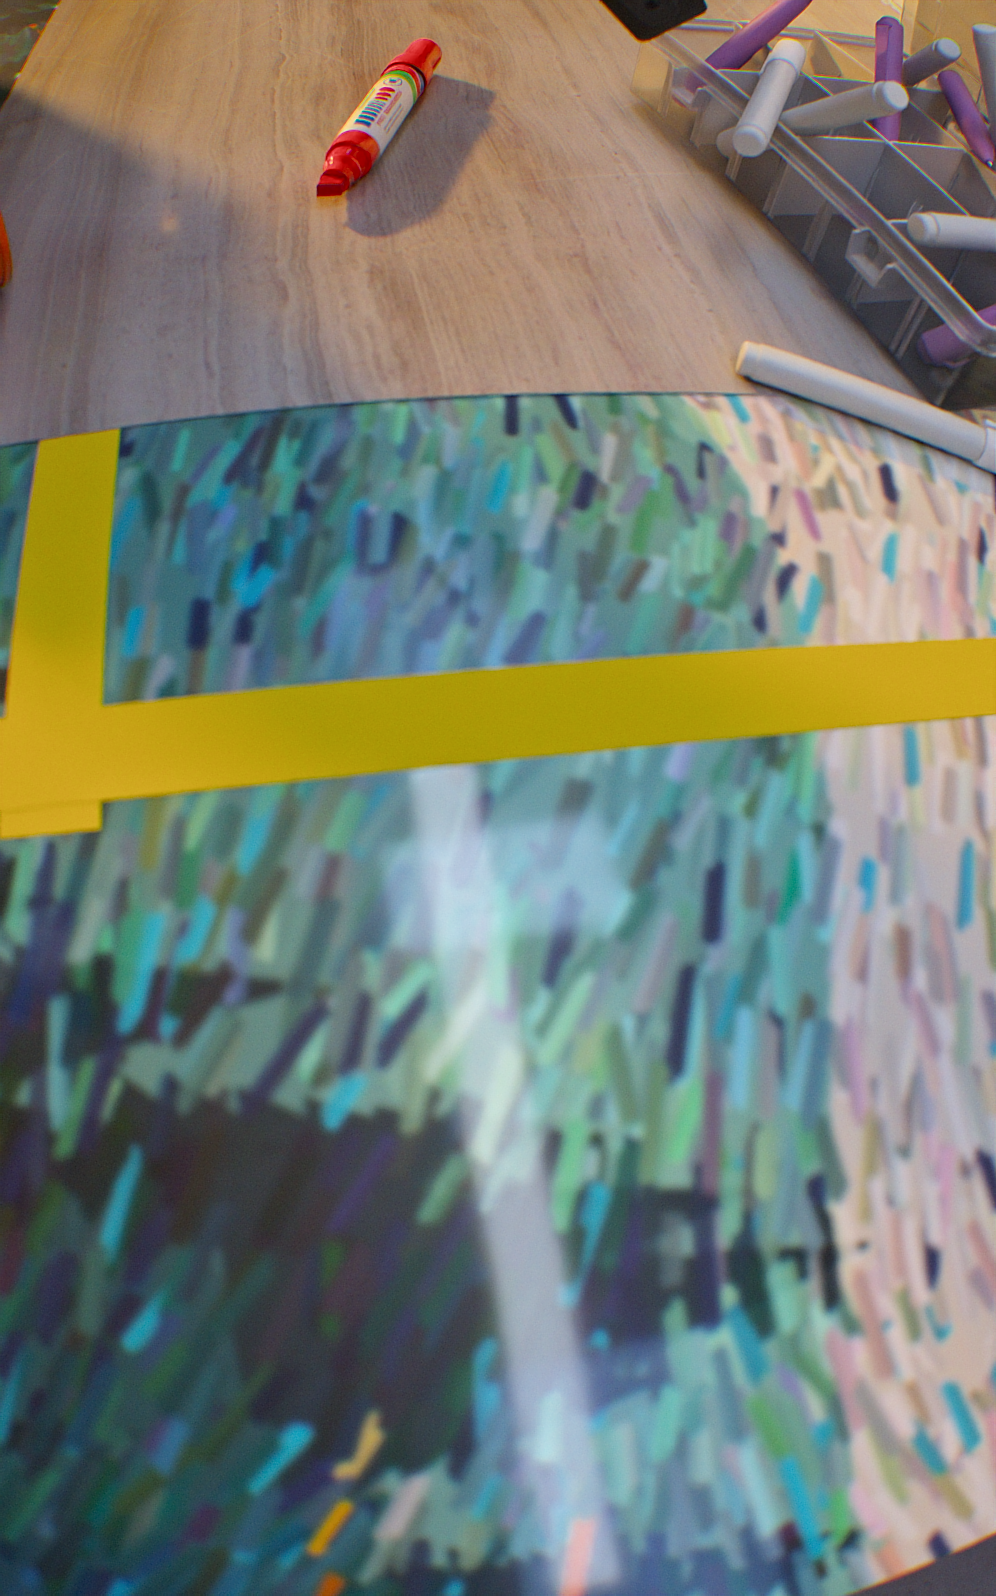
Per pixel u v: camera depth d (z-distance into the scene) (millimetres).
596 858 270
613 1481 199
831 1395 211
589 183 415
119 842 259
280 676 285
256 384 335
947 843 281
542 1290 220
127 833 260
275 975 248
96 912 250
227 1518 187
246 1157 228
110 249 368
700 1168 236
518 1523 193
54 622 286
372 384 339
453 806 273
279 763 273
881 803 285
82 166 401
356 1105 236
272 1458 195
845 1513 196
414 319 357
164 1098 232
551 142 432
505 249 383
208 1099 233
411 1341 212
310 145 415
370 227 383
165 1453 193
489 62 475
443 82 457
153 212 382
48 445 317
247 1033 241
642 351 360
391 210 391
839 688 301
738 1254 227
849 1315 221
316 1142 231
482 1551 189
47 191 390
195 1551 182
